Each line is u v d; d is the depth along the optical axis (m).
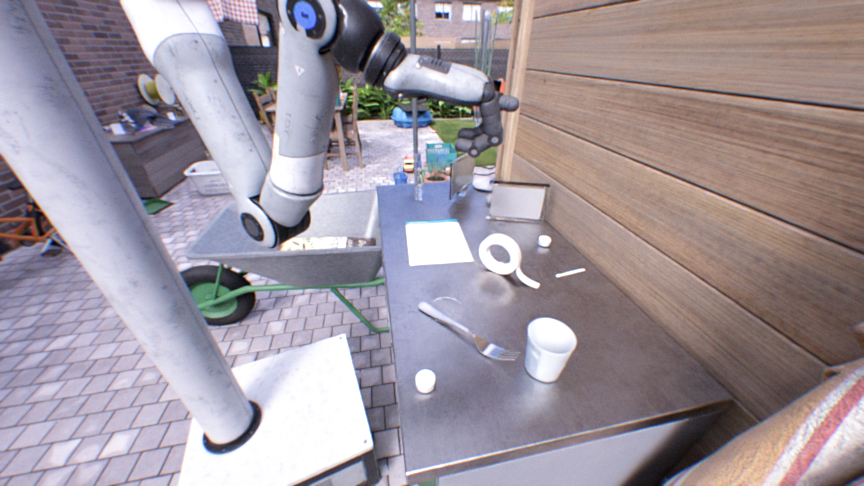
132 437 1.194
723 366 0.451
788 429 0.293
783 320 0.377
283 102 0.395
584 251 0.736
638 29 0.536
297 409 0.992
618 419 0.409
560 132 0.784
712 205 0.445
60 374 1.420
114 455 1.142
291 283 1.428
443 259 0.717
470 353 0.496
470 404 0.424
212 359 0.771
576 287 0.638
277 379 1.081
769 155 0.376
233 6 2.235
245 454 0.881
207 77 0.474
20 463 1.116
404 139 5.212
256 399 1.019
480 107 0.399
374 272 1.448
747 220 0.404
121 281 0.579
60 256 2.214
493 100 0.390
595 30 0.634
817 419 0.274
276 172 0.468
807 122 0.340
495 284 0.643
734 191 0.416
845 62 0.309
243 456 0.876
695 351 0.490
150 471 1.099
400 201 0.990
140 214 0.579
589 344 0.514
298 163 0.450
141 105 3.702
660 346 0.512
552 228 0.849
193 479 0.828
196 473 0.840
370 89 6.166
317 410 0.990
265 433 0.929
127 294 0.594
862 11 0.296
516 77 0.984
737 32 0.396
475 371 0.468
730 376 0.443
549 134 0.833
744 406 0.432
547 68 0.813
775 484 0.304
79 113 0.477
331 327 1.676
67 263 2.144
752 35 0.381
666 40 0.489
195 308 0.719
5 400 1.313
